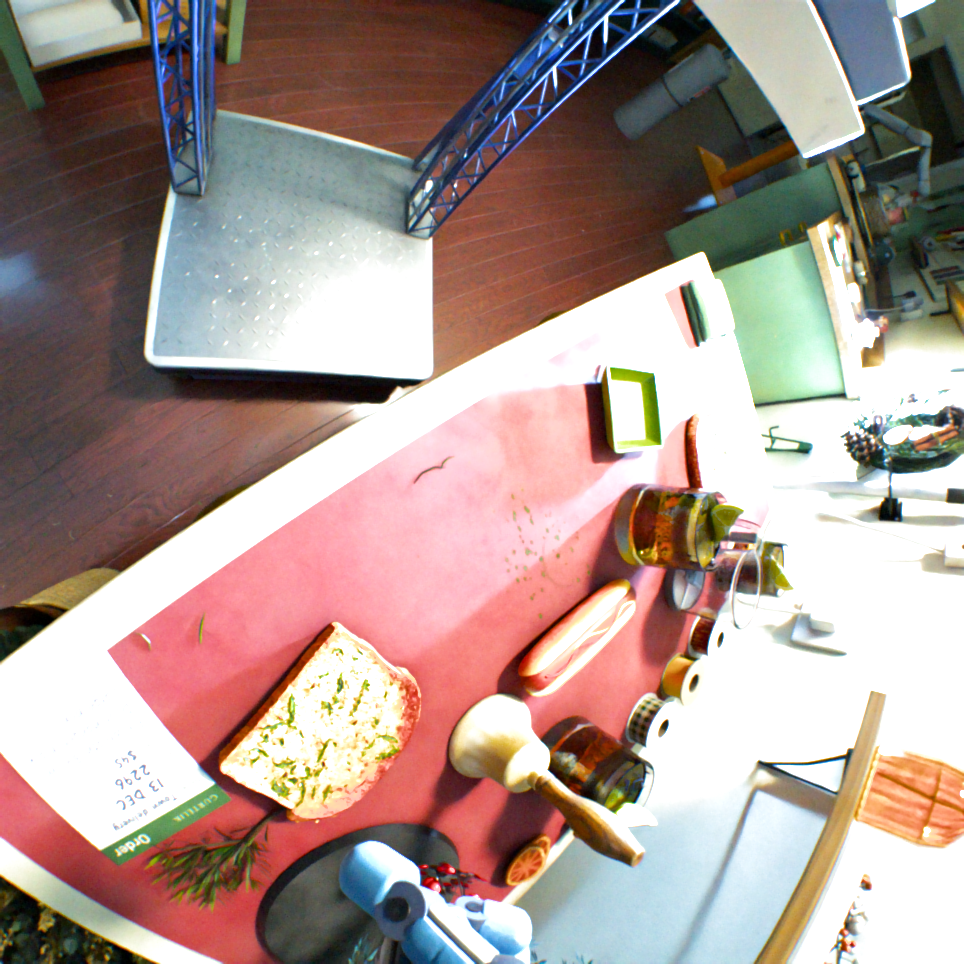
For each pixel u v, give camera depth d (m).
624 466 0.396
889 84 0.130
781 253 0.842
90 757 0.146
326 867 0.207
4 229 0.480
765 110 2.691
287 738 0.197
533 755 0.254
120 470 0.664
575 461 0.355
